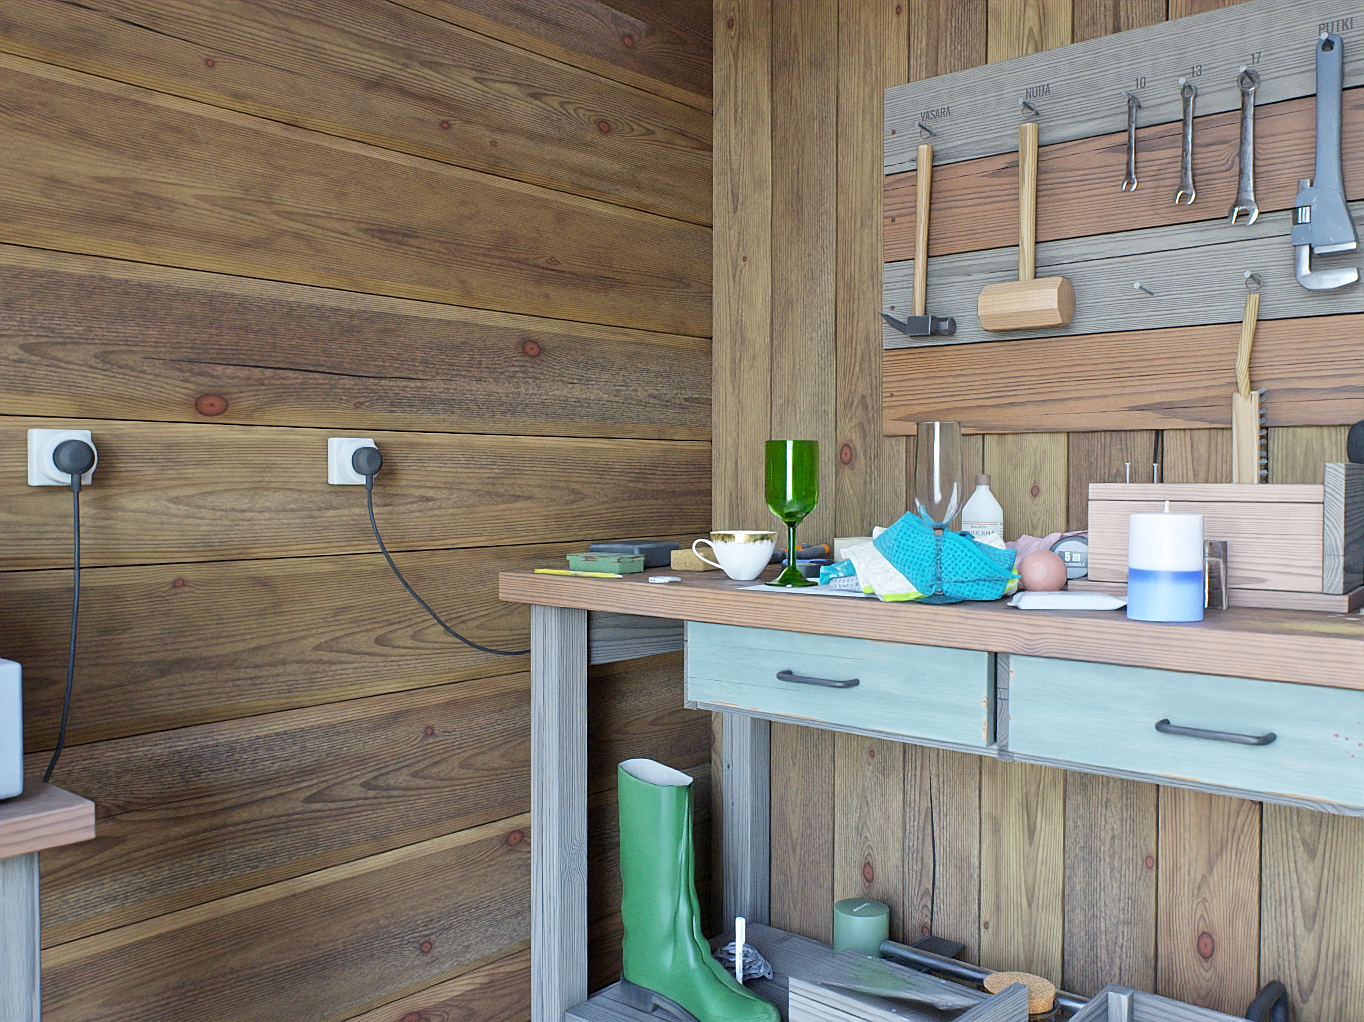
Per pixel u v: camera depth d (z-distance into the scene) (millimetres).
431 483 1882
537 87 2034
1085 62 1871
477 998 1971
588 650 1956
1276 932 1735
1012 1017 1564
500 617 1994
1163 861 1838
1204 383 1764
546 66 2049
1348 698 1136
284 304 1680
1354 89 1630
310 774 1727
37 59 1436
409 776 1860
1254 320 1667
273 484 1673
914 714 1441
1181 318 1784
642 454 2254
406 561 1850
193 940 1596
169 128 1550
